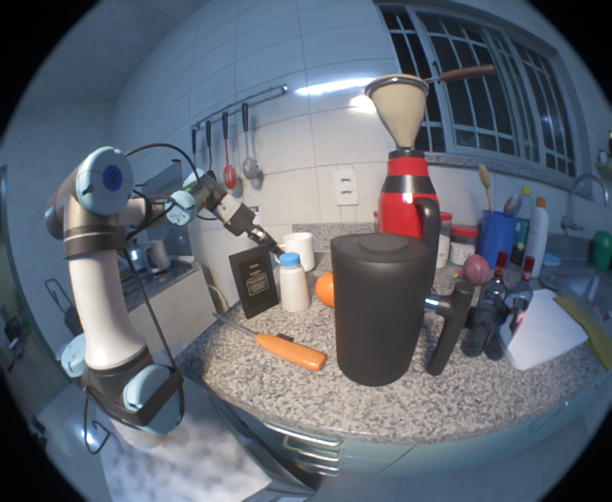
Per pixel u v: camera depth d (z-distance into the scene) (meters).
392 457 0.253
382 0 0.255
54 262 0.599
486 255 0.421
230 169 0.635
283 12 0.358
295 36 0.419
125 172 0.126
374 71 0.424
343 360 0.202
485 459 0.206
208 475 0.125
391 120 0.243
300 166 0.632
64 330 0.618
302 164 0.628
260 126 0.617
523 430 0.122
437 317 0.294
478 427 0.098
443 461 0.232
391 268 0.137
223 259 0.905
